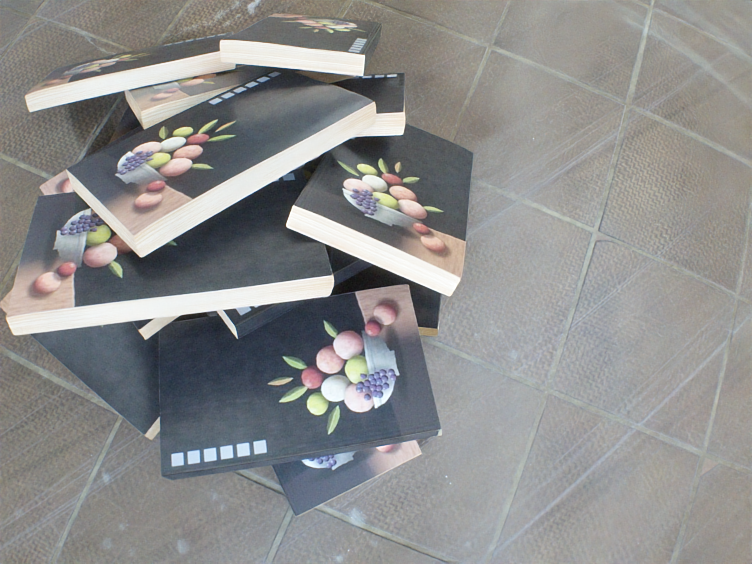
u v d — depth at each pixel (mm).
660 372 465
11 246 463
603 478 436
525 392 454
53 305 280
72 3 547
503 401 450
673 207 514
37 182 483
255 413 351
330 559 406
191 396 358
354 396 354
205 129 358
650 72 562
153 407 371
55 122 502
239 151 332
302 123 351
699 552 420
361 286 413
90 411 427
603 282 487
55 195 344
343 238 324
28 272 295
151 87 438
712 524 427
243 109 374
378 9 562
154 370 384
